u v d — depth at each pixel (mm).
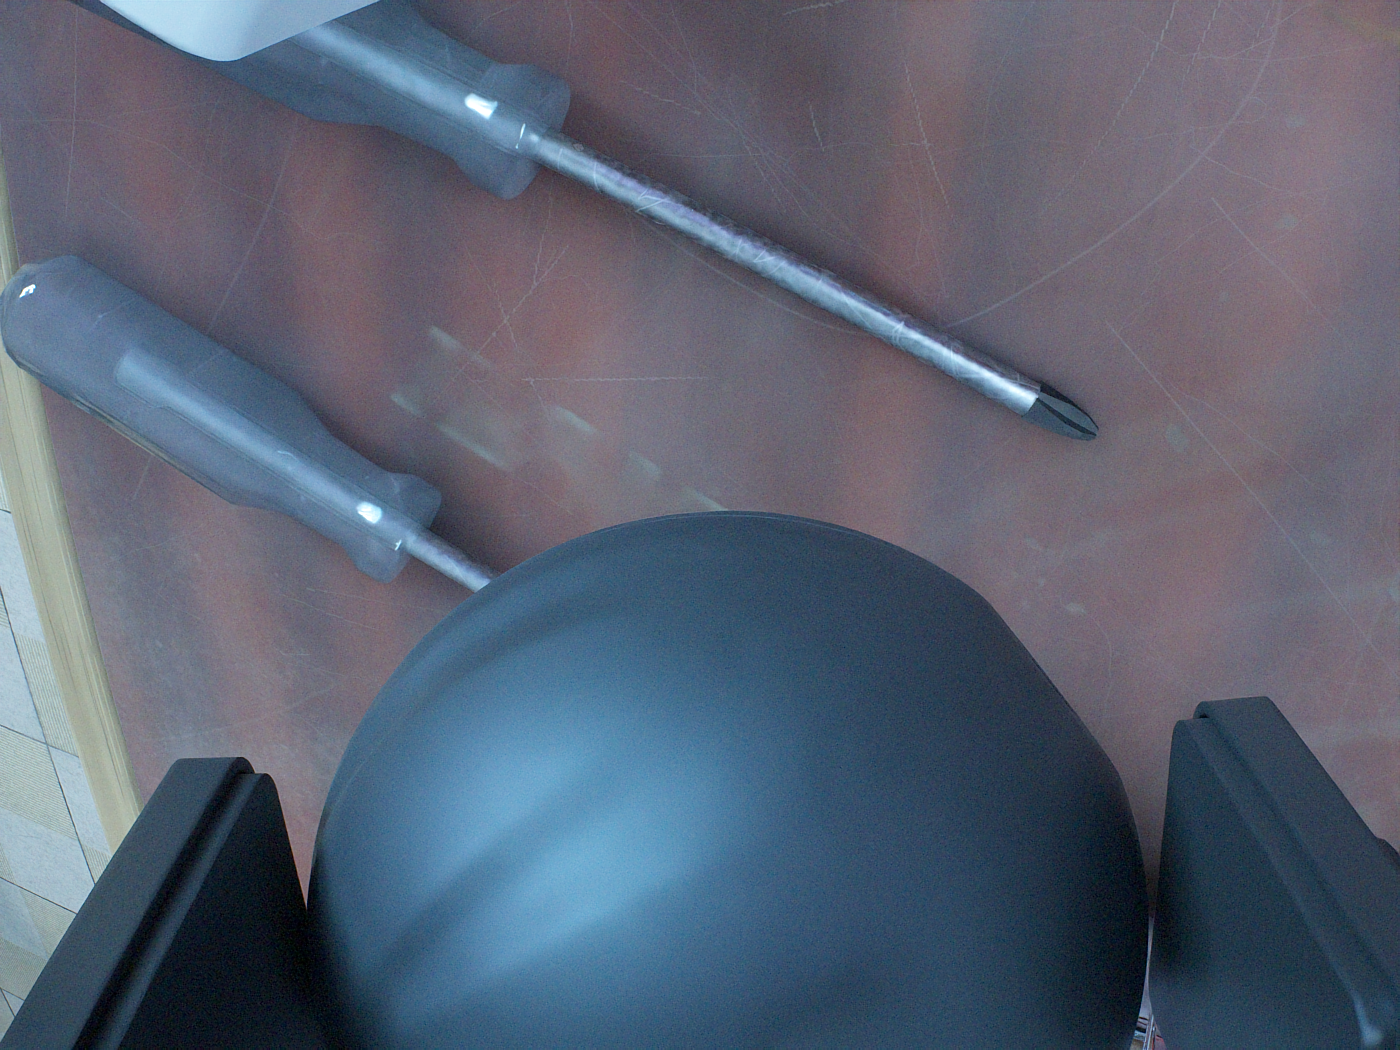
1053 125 198
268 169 239
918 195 210
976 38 194
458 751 90
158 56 232
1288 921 82
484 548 272
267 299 254
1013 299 215
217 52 119
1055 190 203
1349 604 226
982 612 105
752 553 100
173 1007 78
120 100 239
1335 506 218
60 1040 68
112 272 262
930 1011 83
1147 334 211
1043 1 189
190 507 291
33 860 1438
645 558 101
